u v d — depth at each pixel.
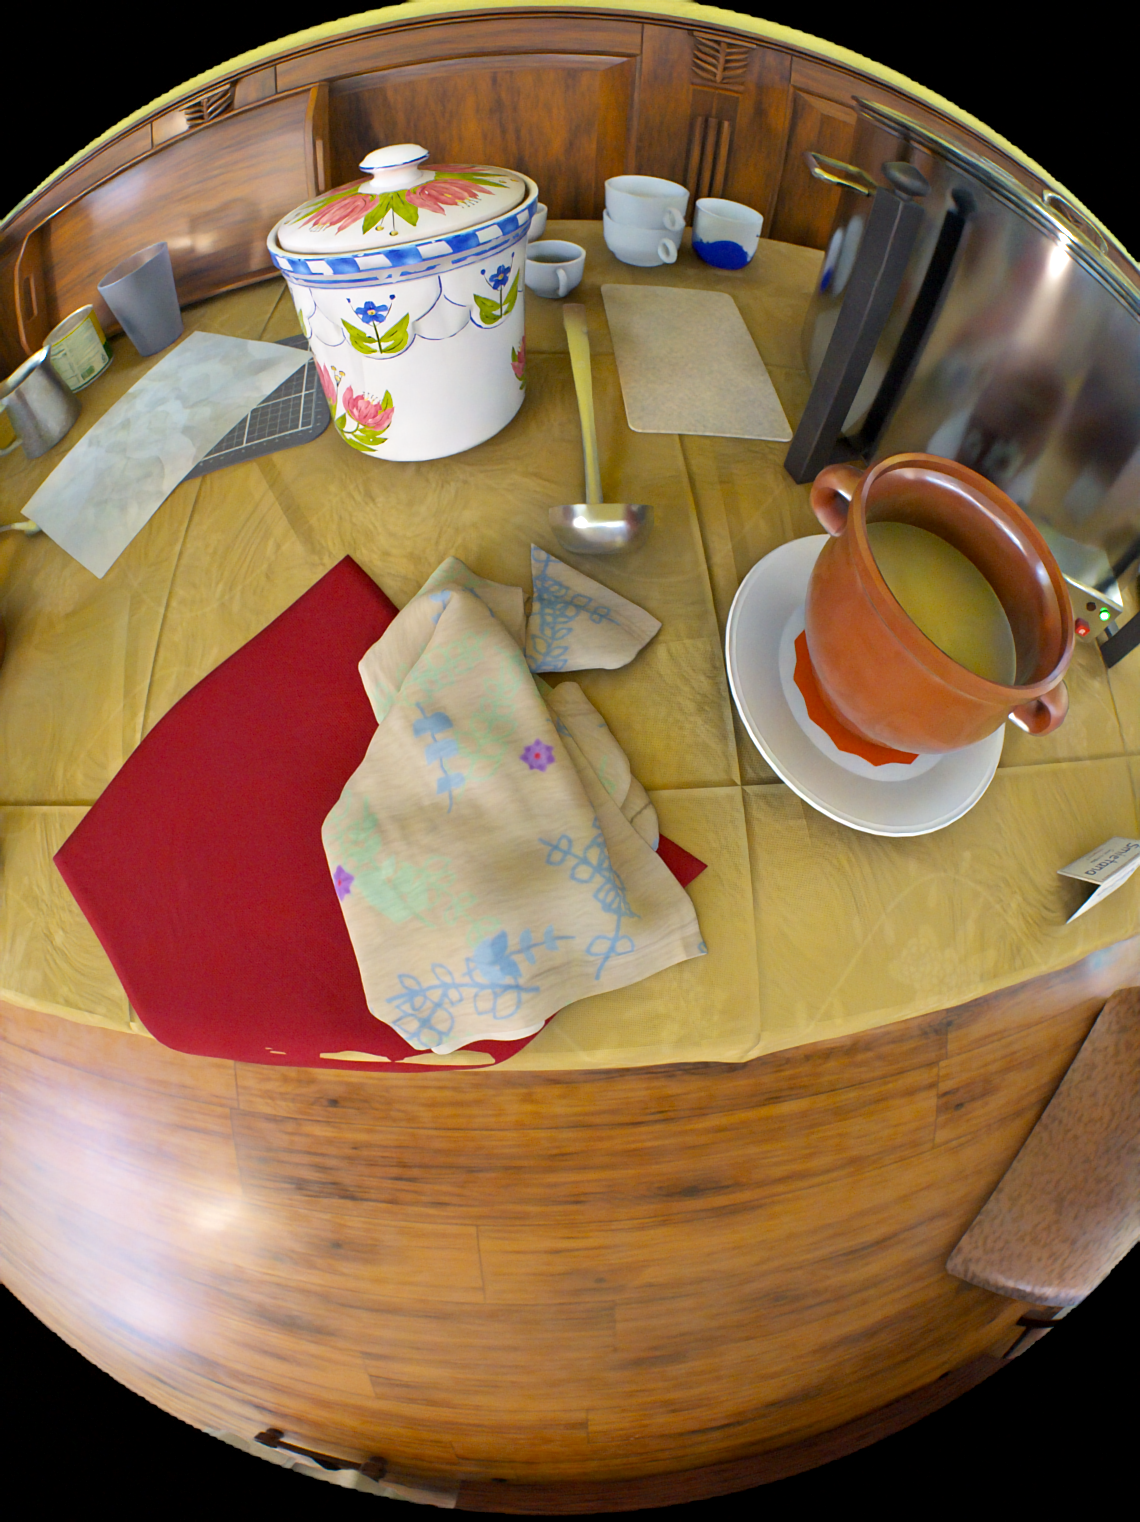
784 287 0.576
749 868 0.380
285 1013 0.348
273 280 0.586
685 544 0.449
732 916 0.372
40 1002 0.340
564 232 0.604
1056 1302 0.299
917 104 0.243
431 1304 0.867
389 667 0.395
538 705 0.384
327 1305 0.849
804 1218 0.925
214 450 0.482
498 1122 1.002
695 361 0.513
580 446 0.477
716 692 0.414
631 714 0.409
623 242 0.538
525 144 0.516
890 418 0.388
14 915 0.358
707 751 0.402
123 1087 0.978
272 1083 1.009
